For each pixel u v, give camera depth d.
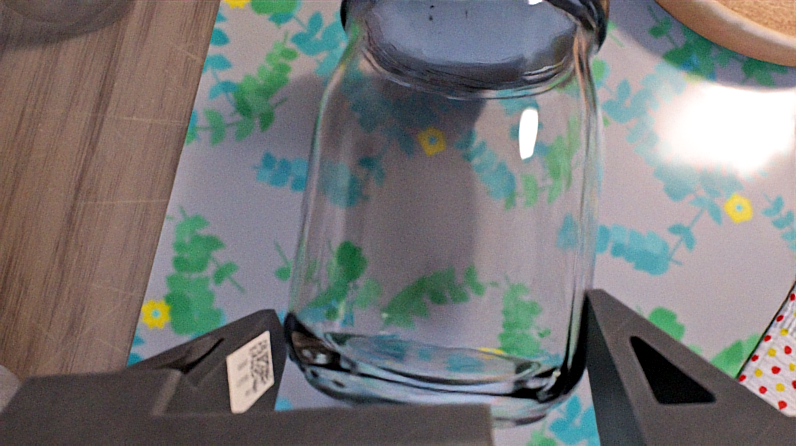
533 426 0.188
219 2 0.198
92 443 0.076
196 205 0.189
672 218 0.199
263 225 0.189
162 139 0.192
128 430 0.077
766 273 0.199
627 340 0.108
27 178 0.187
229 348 0.107
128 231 0.188
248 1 0.198
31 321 0.182
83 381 0.086
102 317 0.184
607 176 0.199
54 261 0.185
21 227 0.186
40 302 0.183
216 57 0.195
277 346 0.131
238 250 0.188
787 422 0.089
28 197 0.187
